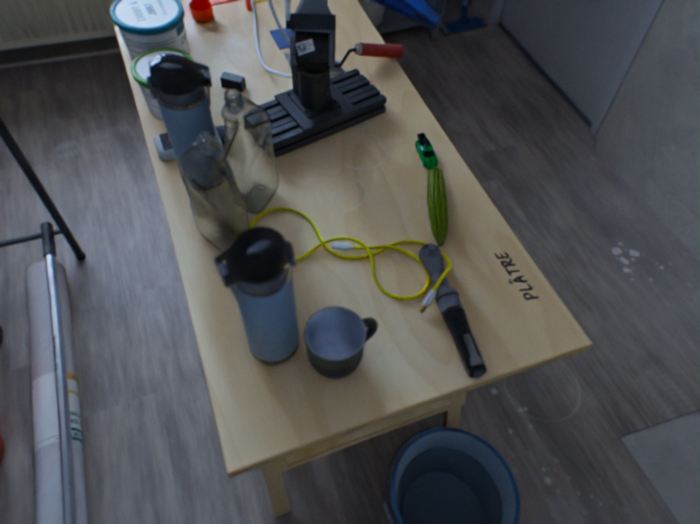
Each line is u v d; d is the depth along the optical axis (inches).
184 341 71.21
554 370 70.28
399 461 54.04
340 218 43.34
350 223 43.07
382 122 49.92
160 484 61.44
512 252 41.83
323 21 43.23
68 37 96.13
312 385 35.29
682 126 77.64
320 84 45.61
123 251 79.09
